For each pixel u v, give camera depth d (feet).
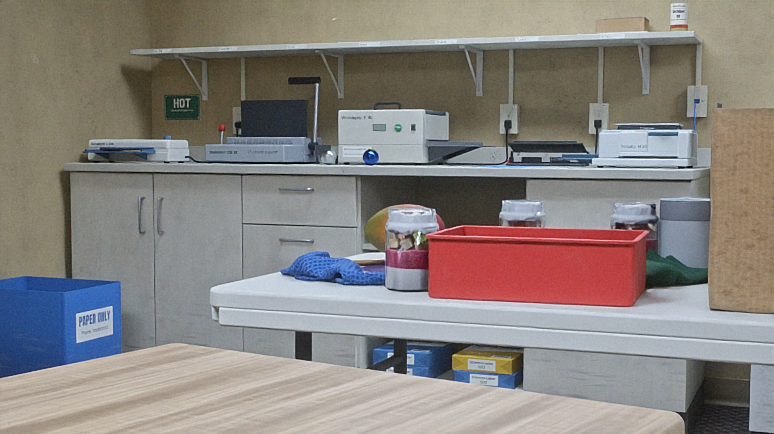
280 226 12.900
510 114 13.749
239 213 13.089
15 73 13.136
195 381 2.837
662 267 5.178
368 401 2.621
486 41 13.017
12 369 12.053
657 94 13.203
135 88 15.427
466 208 14.129
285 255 12.903
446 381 2.853
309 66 14.858
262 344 13.099
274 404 2.585
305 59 14.872
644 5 13.186
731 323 4.164
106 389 2.737
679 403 11.350
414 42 13.348
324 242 12.706
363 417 2.464
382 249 6.293
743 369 13.061
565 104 13.619
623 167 12.453
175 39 15.592
